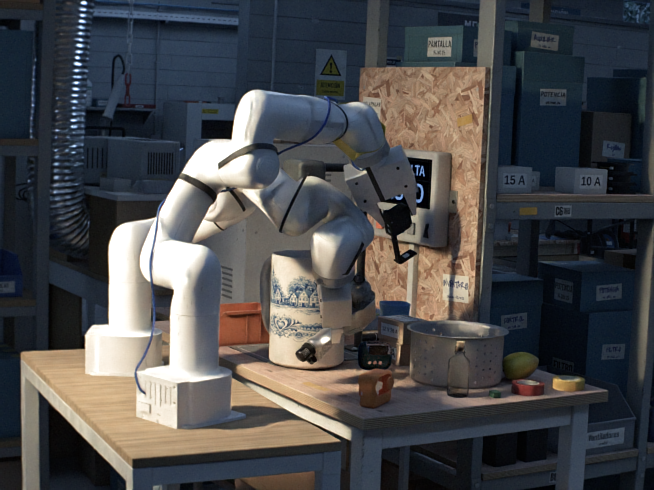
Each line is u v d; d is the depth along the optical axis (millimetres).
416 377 2431
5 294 3813
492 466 2970
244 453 1893
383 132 2278
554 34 3258
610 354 3473
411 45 3206
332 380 2415
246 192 2268
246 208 2359
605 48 8753
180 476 1849
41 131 3750
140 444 1884
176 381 1986
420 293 3011
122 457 1853
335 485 1976
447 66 3070
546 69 3207
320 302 2322
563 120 3260
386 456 3193
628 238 8942
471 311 2845
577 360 3455
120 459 1869
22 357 2504
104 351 2338
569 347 3480
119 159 4228
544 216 2916
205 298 2020
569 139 3279
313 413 2323
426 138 2970
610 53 8784
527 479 2992
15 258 3889
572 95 3266
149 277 2085
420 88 2984
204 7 10876
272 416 2105
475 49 3096
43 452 3881
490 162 2808
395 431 2213
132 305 2357
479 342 2388
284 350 2489
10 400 3845
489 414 2282
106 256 4006
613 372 3490
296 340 2478
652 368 3178
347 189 3649
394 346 2595
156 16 10549
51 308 4611
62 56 3946
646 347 3156
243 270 3507
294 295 2468
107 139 4345
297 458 1940
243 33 7283
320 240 2220
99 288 4076
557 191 3033
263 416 2101
